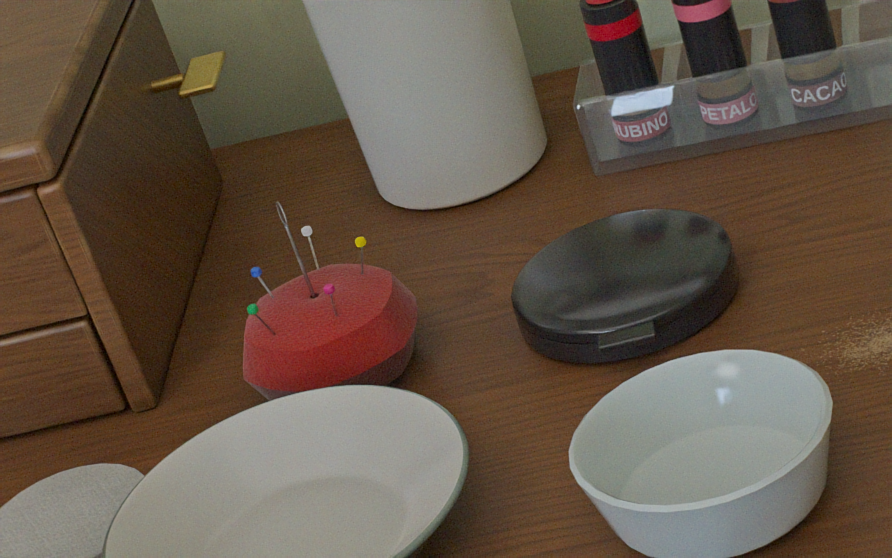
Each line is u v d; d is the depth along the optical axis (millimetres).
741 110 792
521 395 696
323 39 797
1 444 765
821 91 782
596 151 821
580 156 821
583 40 902
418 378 722
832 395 647
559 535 628
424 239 802
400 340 711
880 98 791
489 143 804
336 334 704
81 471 726
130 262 761
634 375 686
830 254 713
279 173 884
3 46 788
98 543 687
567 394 688
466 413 696
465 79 790
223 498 672
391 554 629
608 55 787
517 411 689
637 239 723
